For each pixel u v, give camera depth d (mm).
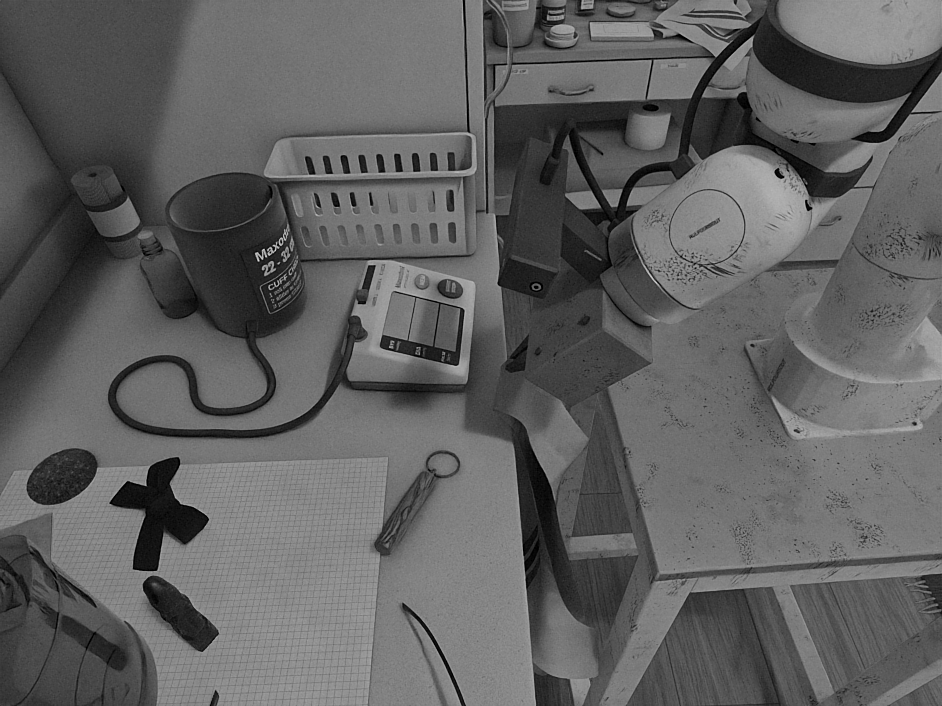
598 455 1613
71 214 762
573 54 1505
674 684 1240
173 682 434
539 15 1606
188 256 595
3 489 546
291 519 517
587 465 1593
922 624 1306
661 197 380
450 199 800
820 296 616
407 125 726
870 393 549
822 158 382
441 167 751
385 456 559
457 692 391
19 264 682
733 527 531
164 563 494
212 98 697
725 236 349
